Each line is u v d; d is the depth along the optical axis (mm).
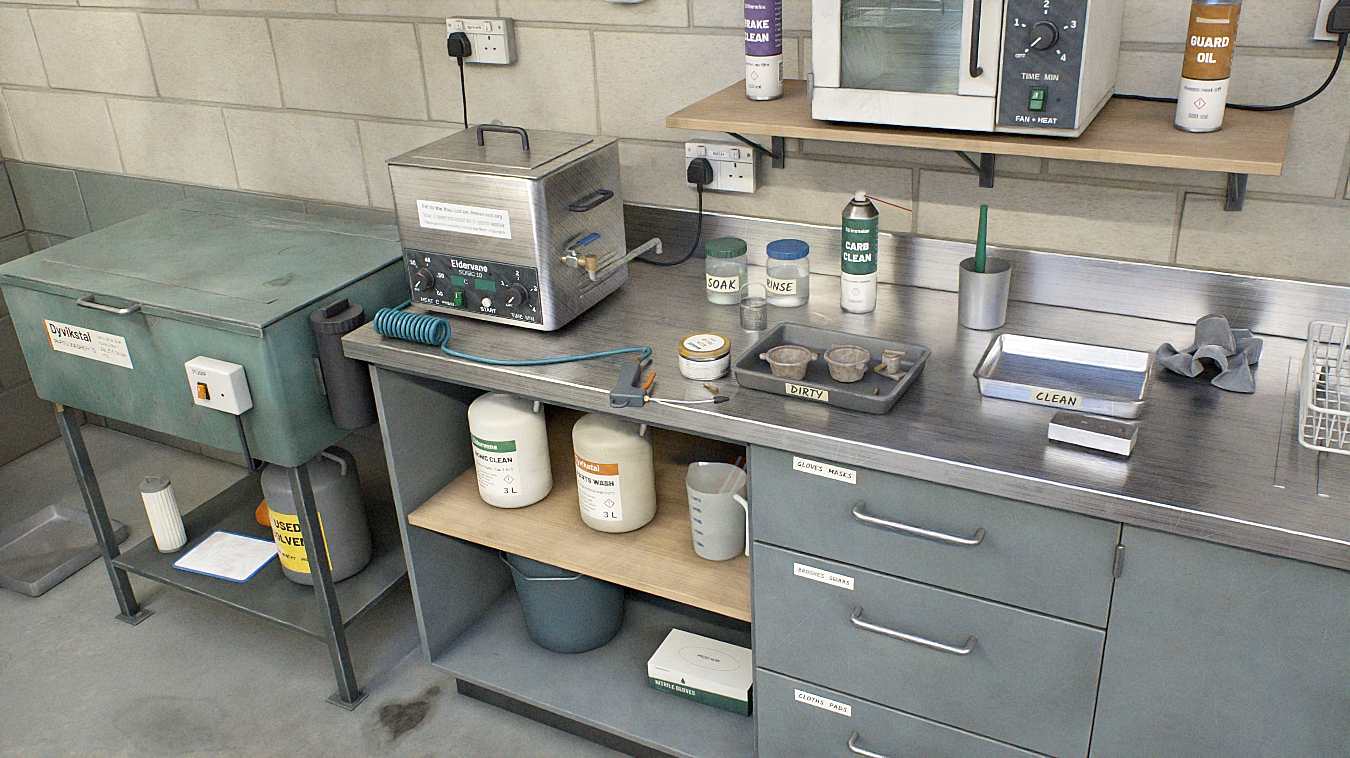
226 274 2312
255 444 2229
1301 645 1465
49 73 3132
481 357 1937
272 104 2775
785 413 1718
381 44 2534
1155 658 1574
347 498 2563
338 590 2592
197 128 2941
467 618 2530
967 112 1645
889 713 1852
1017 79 1591
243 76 2782
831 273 2212
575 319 2085
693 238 2330
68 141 3220
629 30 2230
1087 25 1520
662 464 2408
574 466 2420
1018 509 1580
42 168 3332
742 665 2284
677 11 2160
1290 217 1805
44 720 2515
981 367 1744
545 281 1966
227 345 2139
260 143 2851
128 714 2518
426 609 2391
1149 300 1943
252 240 2500
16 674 2661
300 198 2871
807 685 1913
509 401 2217
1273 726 1532
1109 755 1679
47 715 2529
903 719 1843
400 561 2682
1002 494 1551
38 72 3155
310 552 2330
